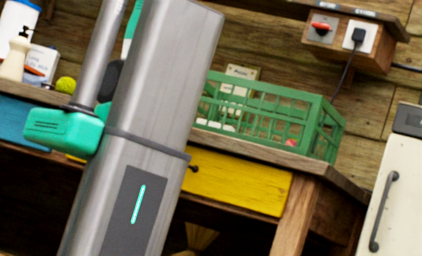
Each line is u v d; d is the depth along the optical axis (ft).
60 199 12.216
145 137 8.106
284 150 9.586
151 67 8.103
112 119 8.114
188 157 8.239
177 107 8.225
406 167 9.152
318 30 10.758
